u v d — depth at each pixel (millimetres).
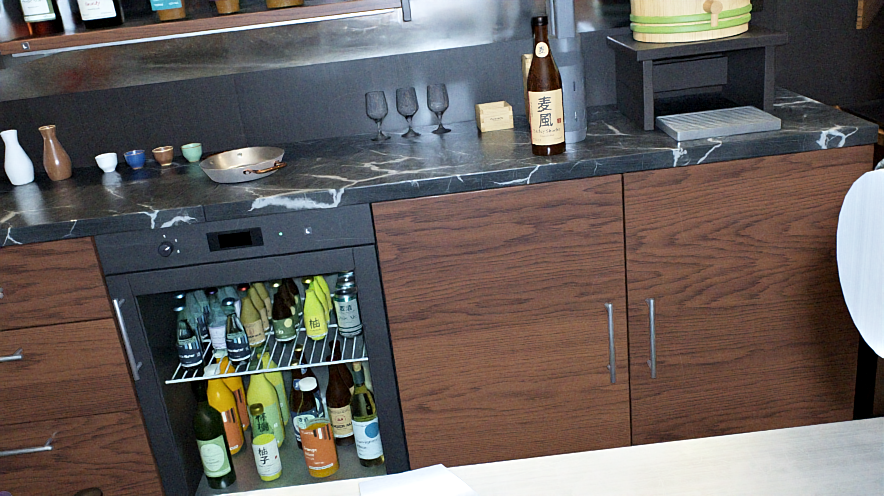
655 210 1798
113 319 1841
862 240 313
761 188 1789
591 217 1798
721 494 733
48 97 2173
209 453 2078
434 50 2168
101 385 1898
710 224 1814
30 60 2049
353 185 1755
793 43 2219
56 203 1896
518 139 1975
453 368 1917
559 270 1839
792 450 780
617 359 1925
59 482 1986
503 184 1753
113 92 2175
